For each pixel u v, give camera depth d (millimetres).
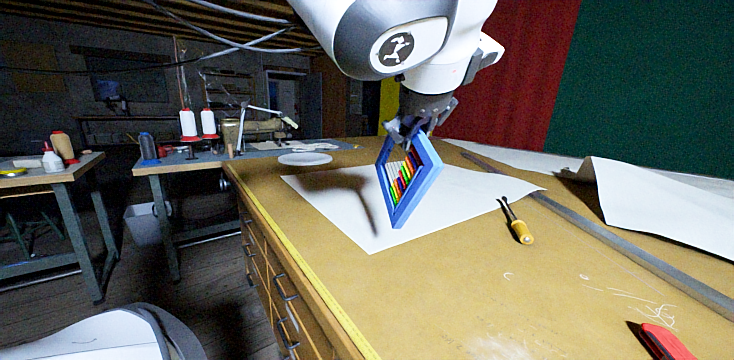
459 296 449
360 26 181
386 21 178
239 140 1562
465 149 2056
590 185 1148
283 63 7192
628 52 2238
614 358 344
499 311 418
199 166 1371
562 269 534
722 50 1856
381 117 5148
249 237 1262
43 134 4666
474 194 982
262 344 1145
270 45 6522
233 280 1550
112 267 1638
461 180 1167
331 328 387
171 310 1316
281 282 827
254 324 1247
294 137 8165
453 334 374
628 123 2300
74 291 1427
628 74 2259
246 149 1792
